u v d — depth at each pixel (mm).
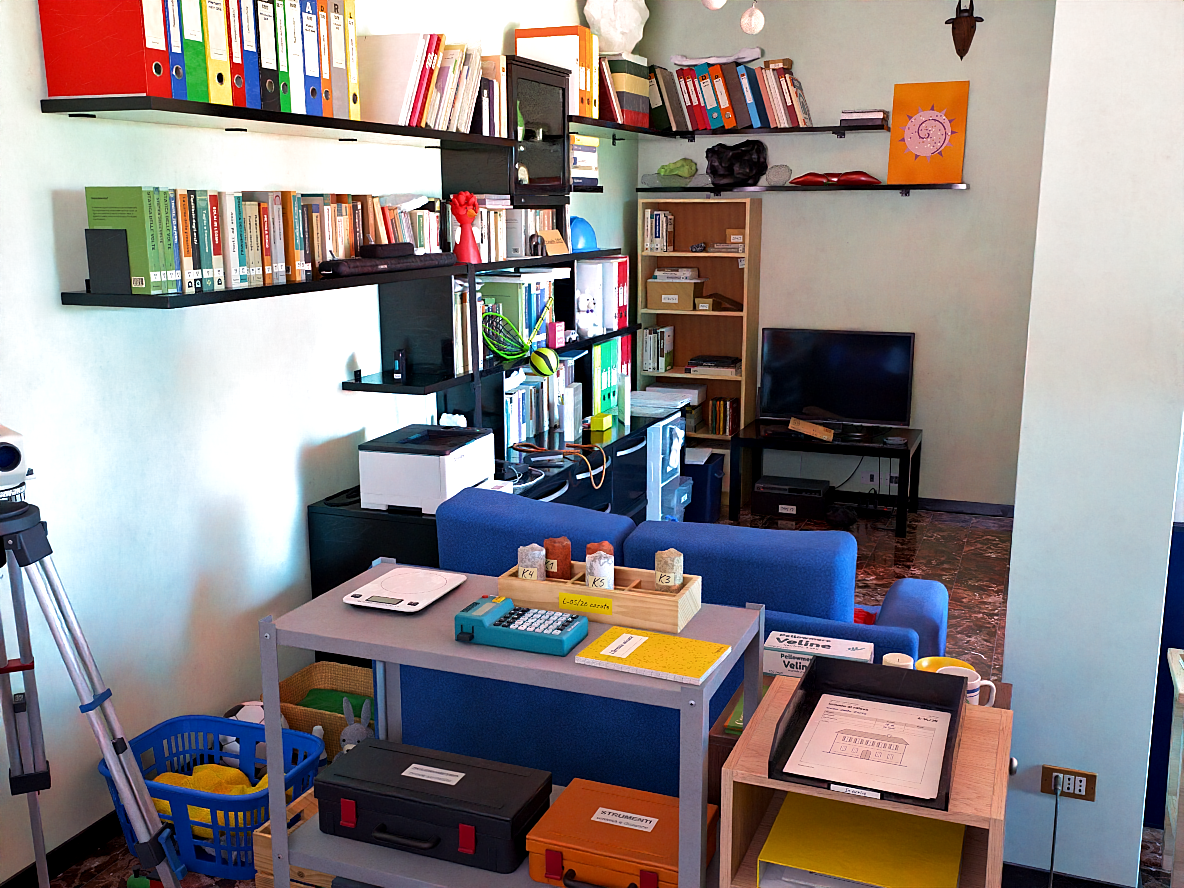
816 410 6135
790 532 2790
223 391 3373
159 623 3200
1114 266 2498
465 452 3719
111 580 3022
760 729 1892
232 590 3479
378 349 4133
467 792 2078
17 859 2815
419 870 2035
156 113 2703
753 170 6134
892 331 6181
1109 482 2585
